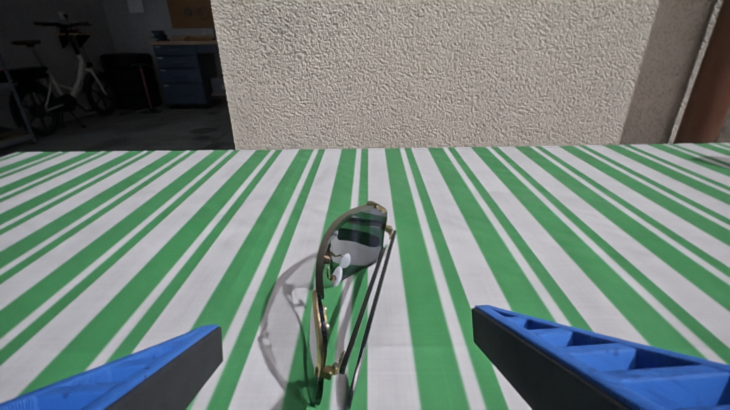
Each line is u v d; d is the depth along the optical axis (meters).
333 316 0.252
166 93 5.419
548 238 0.342
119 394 0.060
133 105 5.494
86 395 0.062
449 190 0.449
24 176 0.519
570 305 0.258
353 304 0.263
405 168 0.525
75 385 0.065
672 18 0.902
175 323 0.249
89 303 0.269
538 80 0.964
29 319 0.255
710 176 0.477
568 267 0.300
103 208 0.418
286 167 0.538
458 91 0.979
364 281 0.287
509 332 0.081
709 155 0.554
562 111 0.996
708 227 0.356
